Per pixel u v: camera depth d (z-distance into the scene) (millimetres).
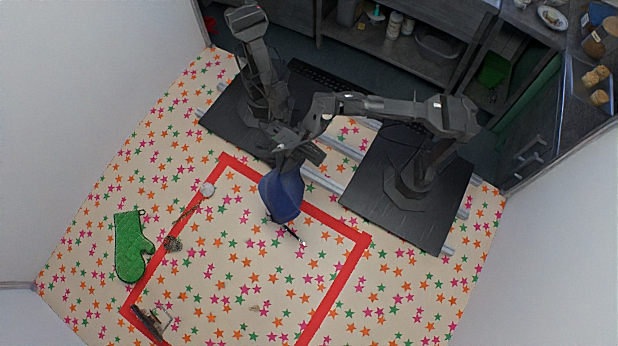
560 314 504
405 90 2149
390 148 1154
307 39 2316
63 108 837
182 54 1265
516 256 824
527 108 1621
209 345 933
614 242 461
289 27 2207
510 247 893
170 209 1103
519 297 689
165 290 996
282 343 943
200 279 1015
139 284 999
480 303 887
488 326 756
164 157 1178
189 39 1253
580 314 457
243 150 1189
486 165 1947
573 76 1105
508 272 821
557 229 669
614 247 457
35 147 793
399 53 2022
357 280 1020
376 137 1170
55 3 654
